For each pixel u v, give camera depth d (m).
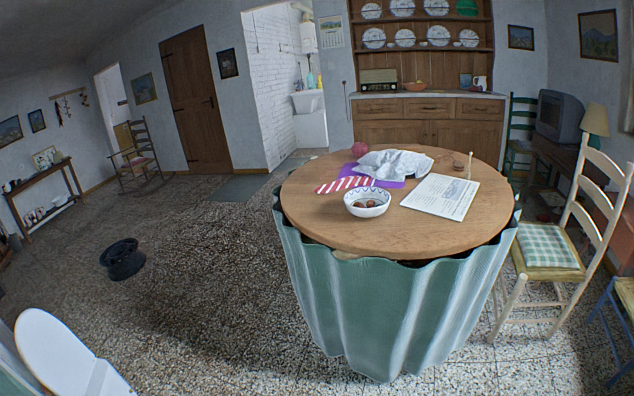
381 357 0.786
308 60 4.498
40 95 2.663
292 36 3.846
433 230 0.659
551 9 1.371
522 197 2.016
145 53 3.021
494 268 0.696
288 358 1.101
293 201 0.918
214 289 1.575
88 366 0.679
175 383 0.971
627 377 0.391
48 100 2.843
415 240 0.635
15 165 2.377
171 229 2.343
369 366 0.886
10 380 0.388
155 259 1.920
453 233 0.633
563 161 1.272
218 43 2.698
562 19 1.261
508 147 2.291
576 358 0.668
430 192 0.837
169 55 2.937
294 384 0.975
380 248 0.630
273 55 3.270
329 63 2.466
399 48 2.054
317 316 0.879
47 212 2.904
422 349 0.787
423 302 0.665
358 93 2.299
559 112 1.277
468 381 0.827
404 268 0.575
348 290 0.694
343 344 0.968
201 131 3.379
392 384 0.911
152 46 2.939
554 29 1.444
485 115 1.881
